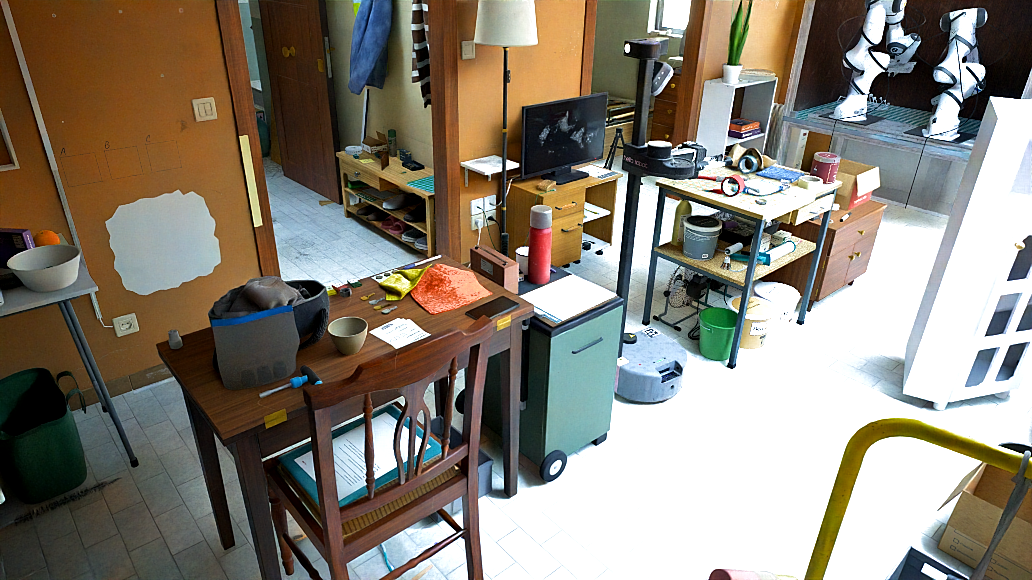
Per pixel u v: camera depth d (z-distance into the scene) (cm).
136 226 260.9
